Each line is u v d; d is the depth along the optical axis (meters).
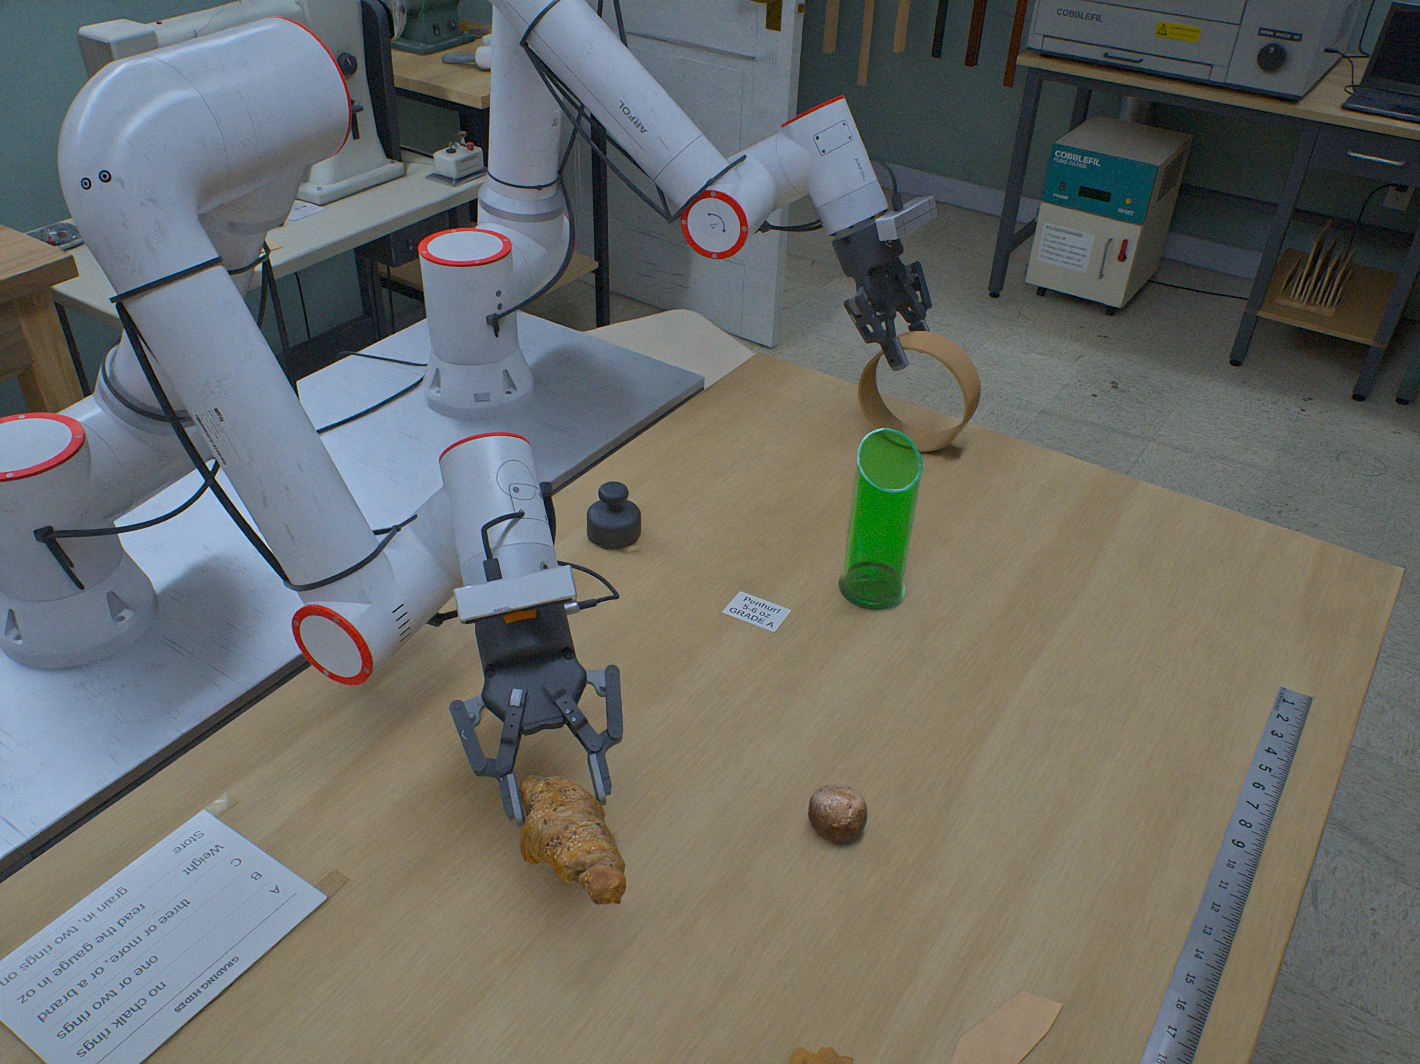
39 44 2.393
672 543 1.303
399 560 0.994
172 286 0.843
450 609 1.201
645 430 1.595
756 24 3.128
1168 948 0.905
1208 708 1.119
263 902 0.909
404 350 1.709
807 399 1.571
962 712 1.105
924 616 1.216
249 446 0.890
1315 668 1.170
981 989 0.872
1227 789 1.038
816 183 1.356
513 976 0.868
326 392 1.605
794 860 0.961
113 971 0.857
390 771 1.024
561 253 1.632
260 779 1.012
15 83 2.381
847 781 1.031
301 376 2.927
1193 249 4.217
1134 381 3.531
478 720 0.926
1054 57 3.512
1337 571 1.300
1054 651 1.178
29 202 2.487
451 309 1.484
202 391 0.872
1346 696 1.139
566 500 1.364
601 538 1.283
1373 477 3.140
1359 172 3.186
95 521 1.128
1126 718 1.105
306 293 3.184
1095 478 1.437
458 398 1.545
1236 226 4.113
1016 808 1.013
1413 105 3.157
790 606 1.222
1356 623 1.229
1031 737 1.081
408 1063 0.812
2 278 1.840
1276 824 1.007
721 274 3.596
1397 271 3.898
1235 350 3.601
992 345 3.692
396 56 2.929
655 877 0.943
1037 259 3.881
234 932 0.887
